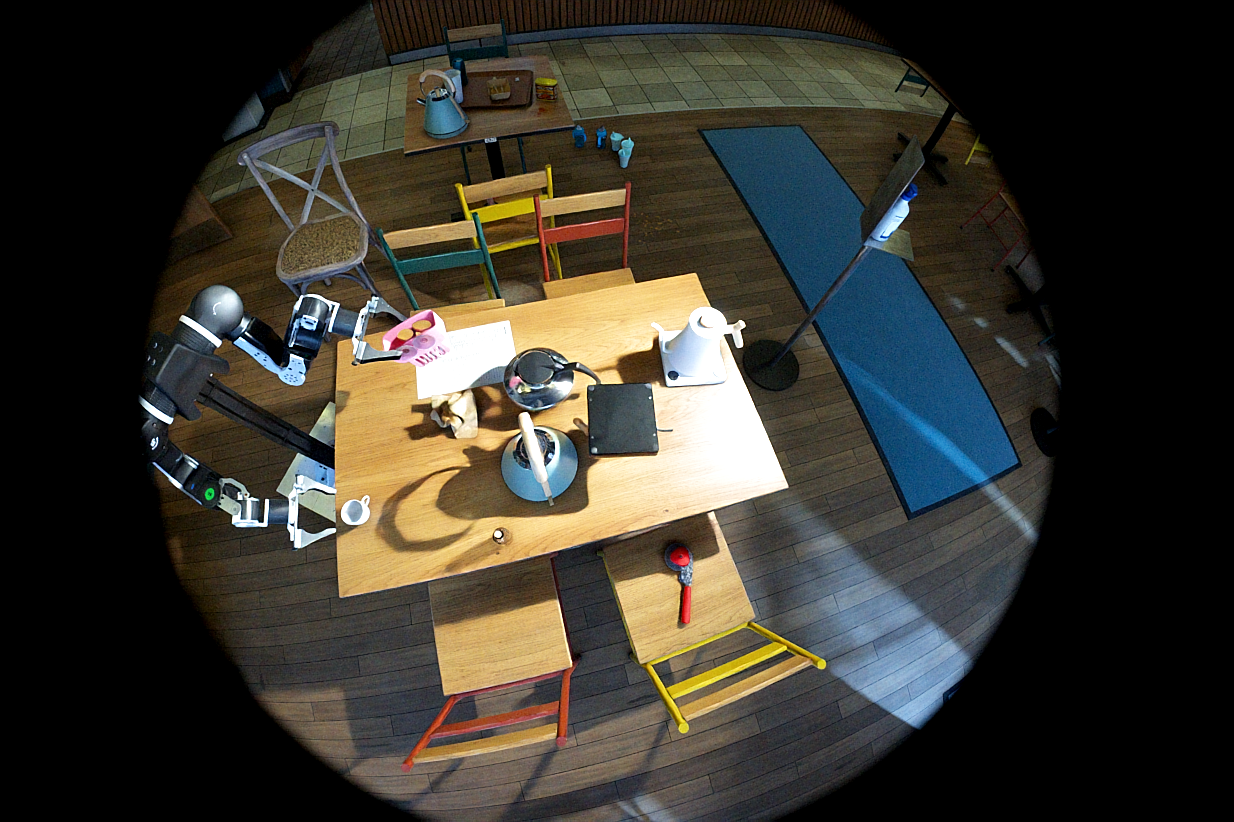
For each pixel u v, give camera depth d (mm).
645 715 1429
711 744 1385
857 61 3783
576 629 1554
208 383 767
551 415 1127
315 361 2013
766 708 1440
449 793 1274
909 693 1440
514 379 1050
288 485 1284
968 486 1824
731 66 3437
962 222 2683
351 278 1774
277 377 1968
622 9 3385
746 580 1647
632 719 1422
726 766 1349
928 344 2174
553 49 3458
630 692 1463
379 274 2260
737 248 2419
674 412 1143
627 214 1514
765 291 2286
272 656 1432
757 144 2882
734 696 797
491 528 997
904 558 1687
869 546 1710
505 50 2169
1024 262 2577
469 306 1623
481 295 2212
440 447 1079
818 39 3947
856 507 1783
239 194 2584
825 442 1913
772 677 815
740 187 2653
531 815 1256
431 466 1057
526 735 775
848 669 1497
